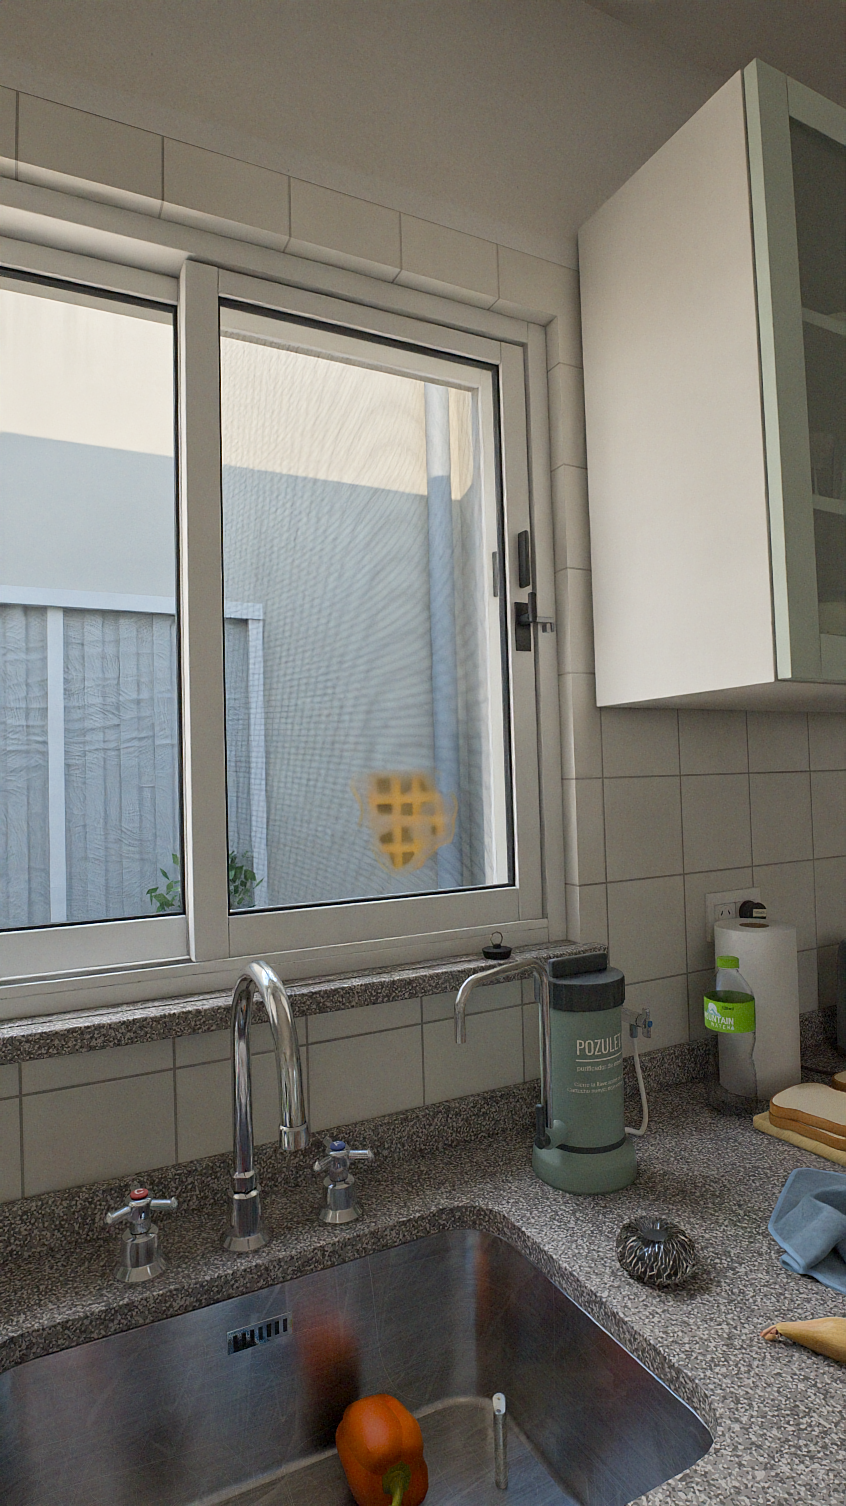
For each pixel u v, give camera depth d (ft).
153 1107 2.727
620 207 3.433
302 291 3.241
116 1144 2.667
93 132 2.771
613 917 3.683
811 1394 1.825
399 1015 3.166
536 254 3.652
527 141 3.659
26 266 2.885
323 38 3.201
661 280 3.218
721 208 2.931
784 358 2.764
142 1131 2.706
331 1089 3.023
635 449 3.373
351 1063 3.065
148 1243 2.359
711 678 3.012
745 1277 2.272
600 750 3.691
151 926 2.990
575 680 3.642
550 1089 2.791
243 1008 2.512
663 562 3.233
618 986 2.855
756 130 2.787
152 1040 2.639
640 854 3.774
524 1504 2.239
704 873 3.960
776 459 2.743
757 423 2.805
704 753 3.995
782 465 2.731
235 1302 2.376
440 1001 3.253
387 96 3.327
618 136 3.925
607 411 3.533
